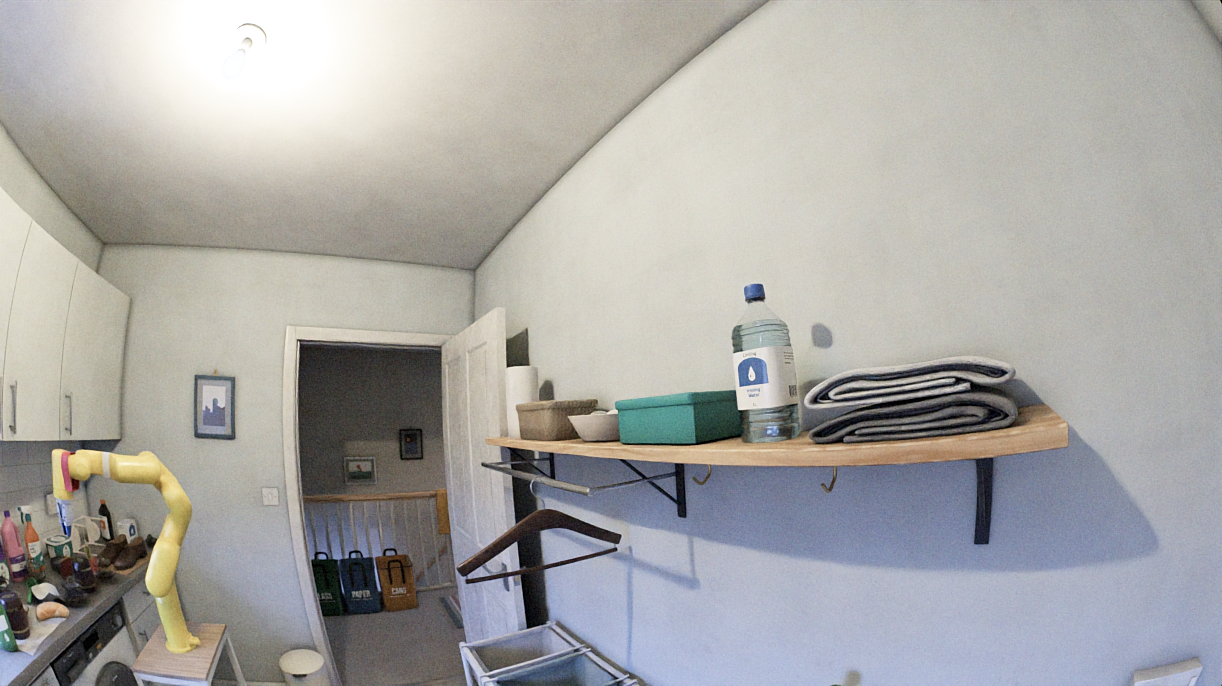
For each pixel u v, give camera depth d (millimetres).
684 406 637
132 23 251
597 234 1212
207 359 1353
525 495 1574
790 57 641
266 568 1327
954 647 334
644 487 978
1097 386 237
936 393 312
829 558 561
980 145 369
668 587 875
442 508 3281
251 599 1225
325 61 698
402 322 2011
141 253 1127
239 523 1304
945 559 394
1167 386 132
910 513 459
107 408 856
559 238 1419
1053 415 224
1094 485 220
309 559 1503
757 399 550
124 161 622
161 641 502
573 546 1248
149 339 1145
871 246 544
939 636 362
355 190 1308
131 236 1024
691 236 887
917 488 457
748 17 717
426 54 777
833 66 565
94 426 734
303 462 3366
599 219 1207
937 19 370
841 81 556
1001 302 368
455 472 1837
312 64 690
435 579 3896
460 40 757
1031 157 301
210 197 1048
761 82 709
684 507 853
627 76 944
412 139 1098
